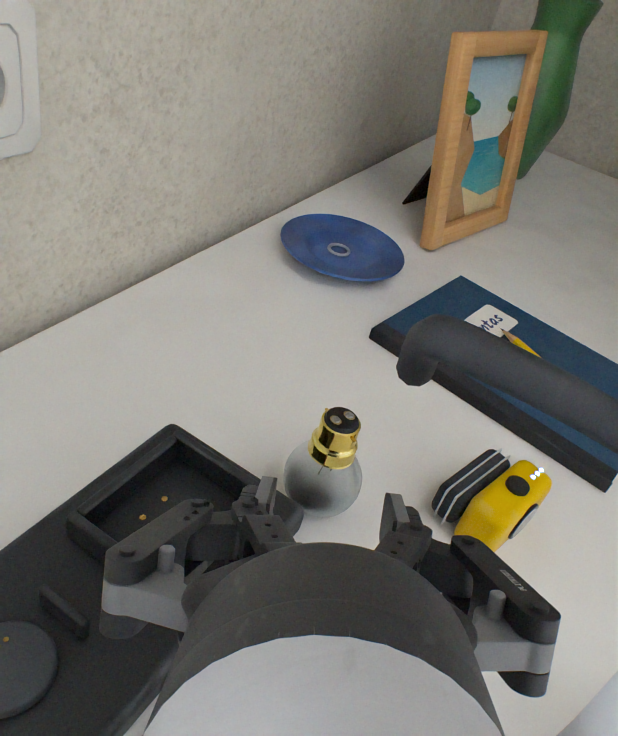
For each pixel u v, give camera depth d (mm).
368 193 763
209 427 425
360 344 530
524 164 880
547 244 758
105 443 397
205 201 583
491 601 200
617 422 94
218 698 107
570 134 1017
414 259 662
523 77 688
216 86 518
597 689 340
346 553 153
